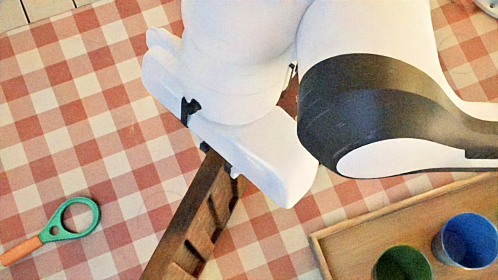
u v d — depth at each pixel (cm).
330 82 40.6
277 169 55.5
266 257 97.0
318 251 93.8
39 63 104.5
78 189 99.5
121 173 100.1
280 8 42.0
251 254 97.1
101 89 103.5
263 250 97.3
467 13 107.0
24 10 188.8
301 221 98.4
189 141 101.5
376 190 99.7
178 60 59.5
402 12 42.5
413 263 91.0
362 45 41.1
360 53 40.7
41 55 104.9
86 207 98.8
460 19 106.7
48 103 102.9
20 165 100.4
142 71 63.4
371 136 39.7
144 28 106.2
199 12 43.2
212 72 48.4
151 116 102.5
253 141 56.4
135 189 99.5
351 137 40.1
